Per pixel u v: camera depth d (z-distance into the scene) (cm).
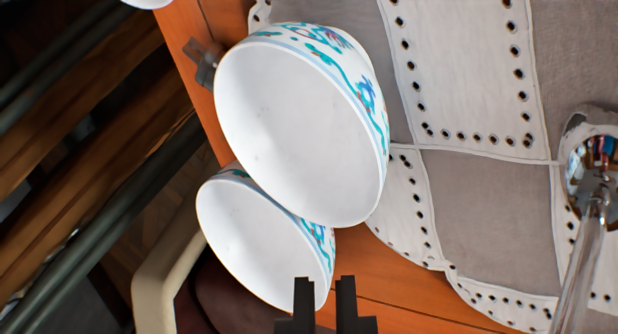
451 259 51.3
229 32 49.7
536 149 40.2
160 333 119.6
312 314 22.1
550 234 44.0
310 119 47.2
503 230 46.3
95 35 95.0
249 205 57.4
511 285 49.3
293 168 47.4
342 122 46.2
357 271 59.3
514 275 48.0
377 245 55.4
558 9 33.6
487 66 38.6
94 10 99.9
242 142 46.3
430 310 56.8
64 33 96.5
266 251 58.2
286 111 47.1
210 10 49.4
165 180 104.4
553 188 41.1
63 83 97.3
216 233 56.6
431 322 57.7
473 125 41.9
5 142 88.7
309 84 46.1
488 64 38.5
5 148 88.2
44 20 171.8
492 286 50.0
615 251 40.9
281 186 47.0
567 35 34.3
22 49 189.1
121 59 101.1
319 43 38.2
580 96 36.4
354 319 21.6
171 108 106.2
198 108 57.6
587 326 47.2
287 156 47.5
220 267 116.9
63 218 92.2
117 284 259.4
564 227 42.3
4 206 223.1
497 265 48.2
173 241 125.0
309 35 38.5
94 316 256.0
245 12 47.5
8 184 87.9
